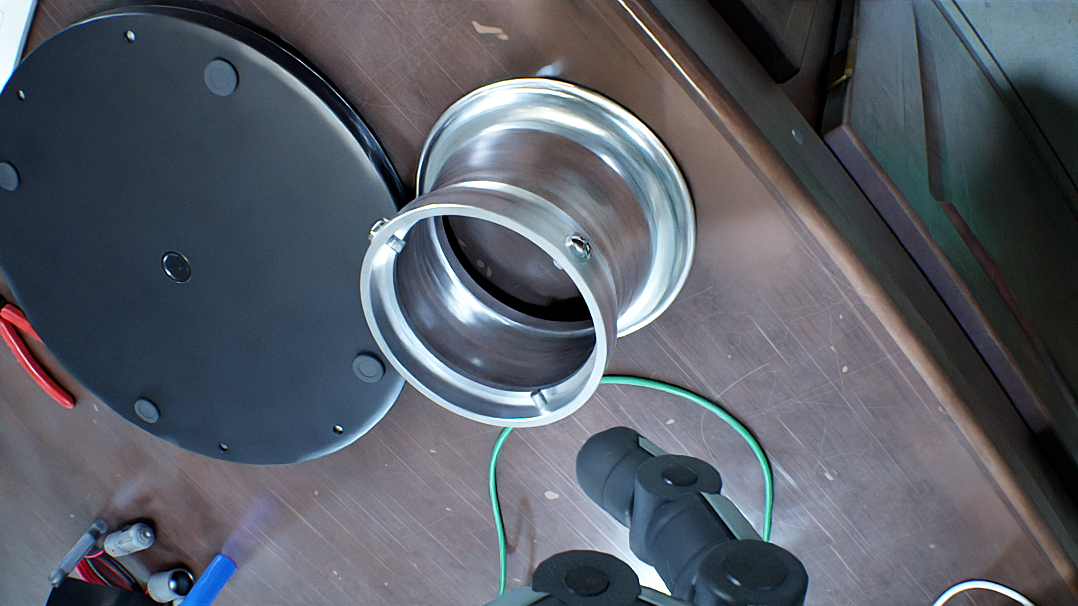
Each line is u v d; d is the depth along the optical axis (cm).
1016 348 47.9
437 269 37.1
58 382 58.8
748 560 15.9
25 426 64.7
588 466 20.1
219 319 42.9
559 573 14.1
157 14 35.0
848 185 42.9
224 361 44.3
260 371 44.1
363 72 36.3
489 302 38.7
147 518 64.6
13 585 88.4
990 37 106.0
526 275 39.0
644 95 32.7
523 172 31.3
